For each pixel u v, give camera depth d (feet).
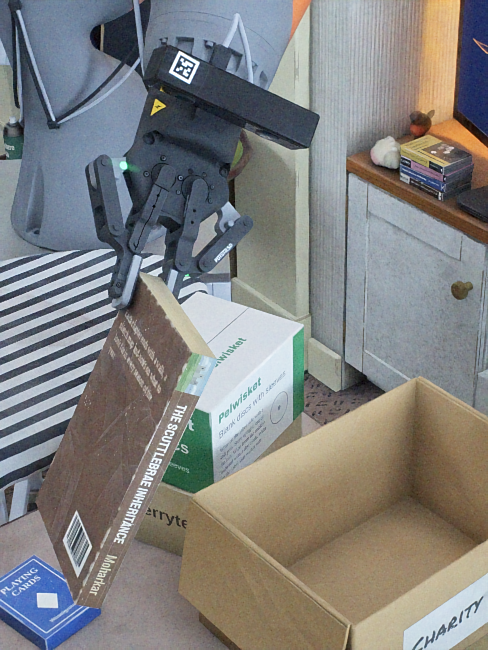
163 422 2.878
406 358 8.370
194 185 3.222
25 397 4.715
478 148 8.146
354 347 8.748
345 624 3.340
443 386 8.160
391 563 4.208
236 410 4.022
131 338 3.109
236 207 9.114
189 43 3.229
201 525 3.741
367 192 8.068
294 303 8.938
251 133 8.653
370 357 8.639
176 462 4.077
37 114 5.752
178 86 3.004
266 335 4.216
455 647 3.706
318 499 4.154
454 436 4.167
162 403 2.884
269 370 4.140
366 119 8.081
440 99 8.404
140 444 2.926
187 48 3.220
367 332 8.616
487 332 7.716
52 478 3.307
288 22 3.336
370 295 8.450
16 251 5.954
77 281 5.370
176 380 2.853
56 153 5.796
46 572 4.140
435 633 3.599
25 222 6.008
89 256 5.526
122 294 3.136
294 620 3.491
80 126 5.710
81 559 3.041
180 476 4.099
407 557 4.229
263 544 4.070
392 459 4.320
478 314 7.618
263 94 3.080
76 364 4.877
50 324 5.104
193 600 3.845
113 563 2.999
